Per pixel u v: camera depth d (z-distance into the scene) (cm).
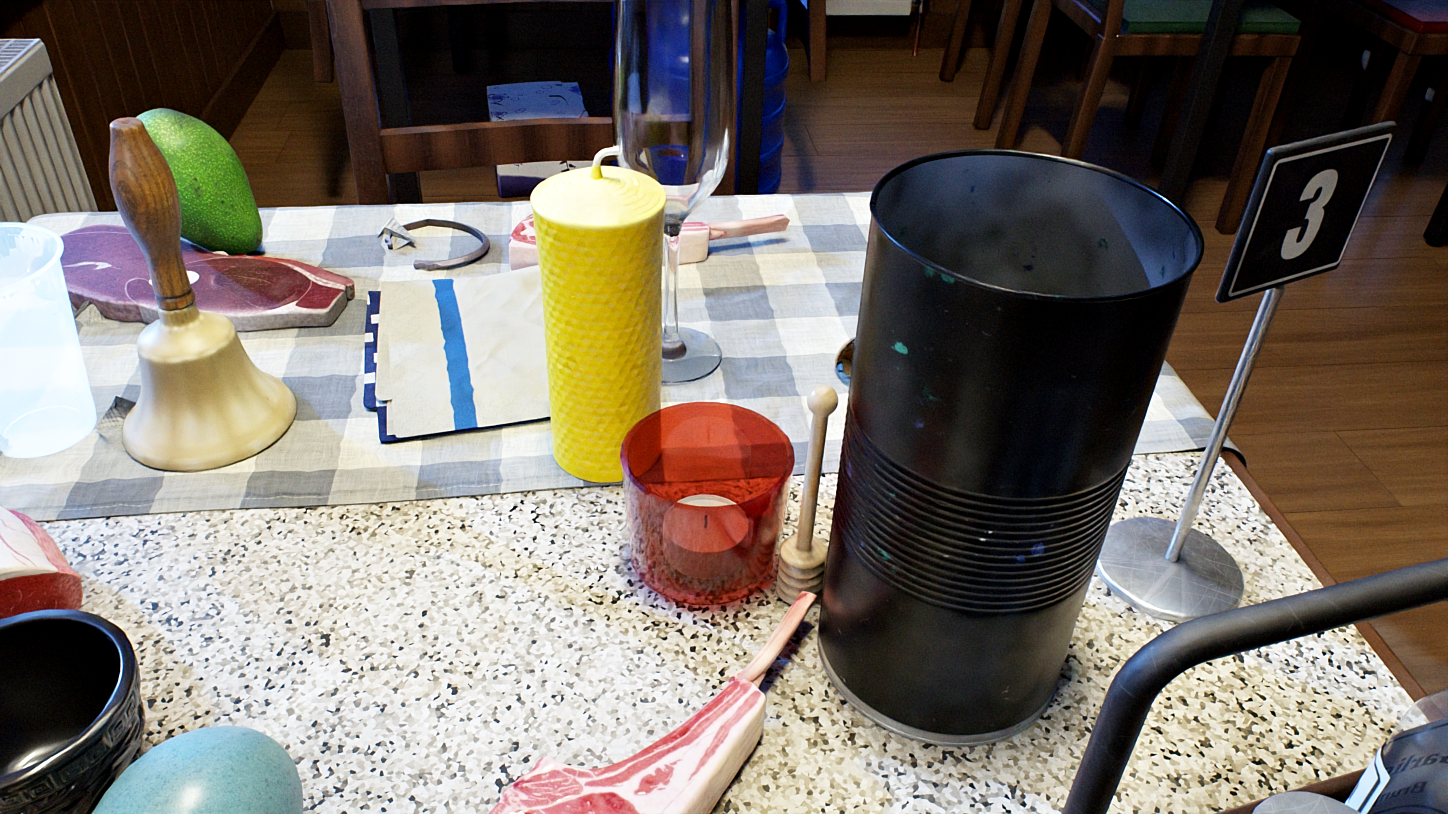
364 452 54.7
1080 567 37.8
